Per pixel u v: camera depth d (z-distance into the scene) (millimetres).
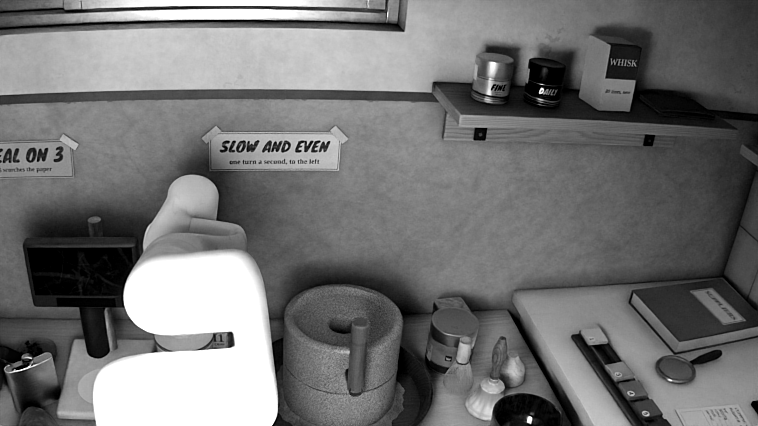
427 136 1349
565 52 1319
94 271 1046
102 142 1234
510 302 1572
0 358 1169
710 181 1527
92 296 1066
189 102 1233
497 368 1228
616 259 1575
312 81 1259
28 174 1228
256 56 1219
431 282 1506
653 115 1263
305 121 1291
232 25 1203
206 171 1300
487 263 1510
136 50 1171
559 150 1415
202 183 1006
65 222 1290
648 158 1465
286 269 1427
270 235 1386
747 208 1571
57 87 1169
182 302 676
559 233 1510
